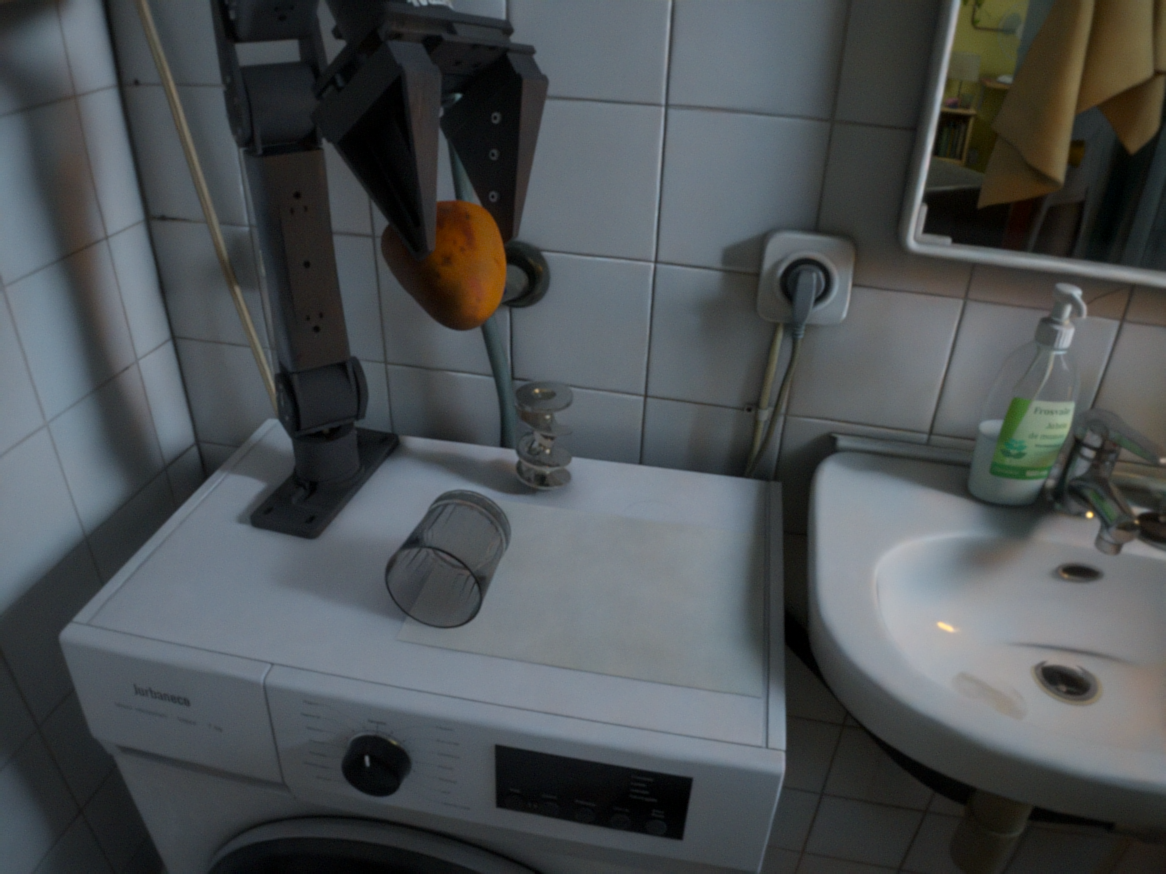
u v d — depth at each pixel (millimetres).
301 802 728
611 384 923
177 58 836
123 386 950
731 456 936
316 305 741
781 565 781
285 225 696
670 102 758
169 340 1021
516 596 735
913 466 858
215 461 1117
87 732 956
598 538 808
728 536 815
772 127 749
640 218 821
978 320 796
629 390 922
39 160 777
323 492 843
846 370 854
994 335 799
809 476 927
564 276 871
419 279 452
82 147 830
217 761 704
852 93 719
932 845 1198
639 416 936
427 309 455
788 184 772
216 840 799
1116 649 764
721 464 944
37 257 796
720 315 854
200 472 1122
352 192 873
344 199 879
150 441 1012
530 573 762
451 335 937
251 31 611
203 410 1075
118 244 906
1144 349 770
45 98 770
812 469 921
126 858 1049
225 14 622
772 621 717
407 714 630
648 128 774
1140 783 529
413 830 707
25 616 842
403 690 642
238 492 857
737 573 769
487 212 483
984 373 821
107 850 1009
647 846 648
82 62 807
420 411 999
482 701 635
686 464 954
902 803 1165
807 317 802
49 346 830
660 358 894
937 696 594
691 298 852
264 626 694
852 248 776
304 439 824
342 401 789
